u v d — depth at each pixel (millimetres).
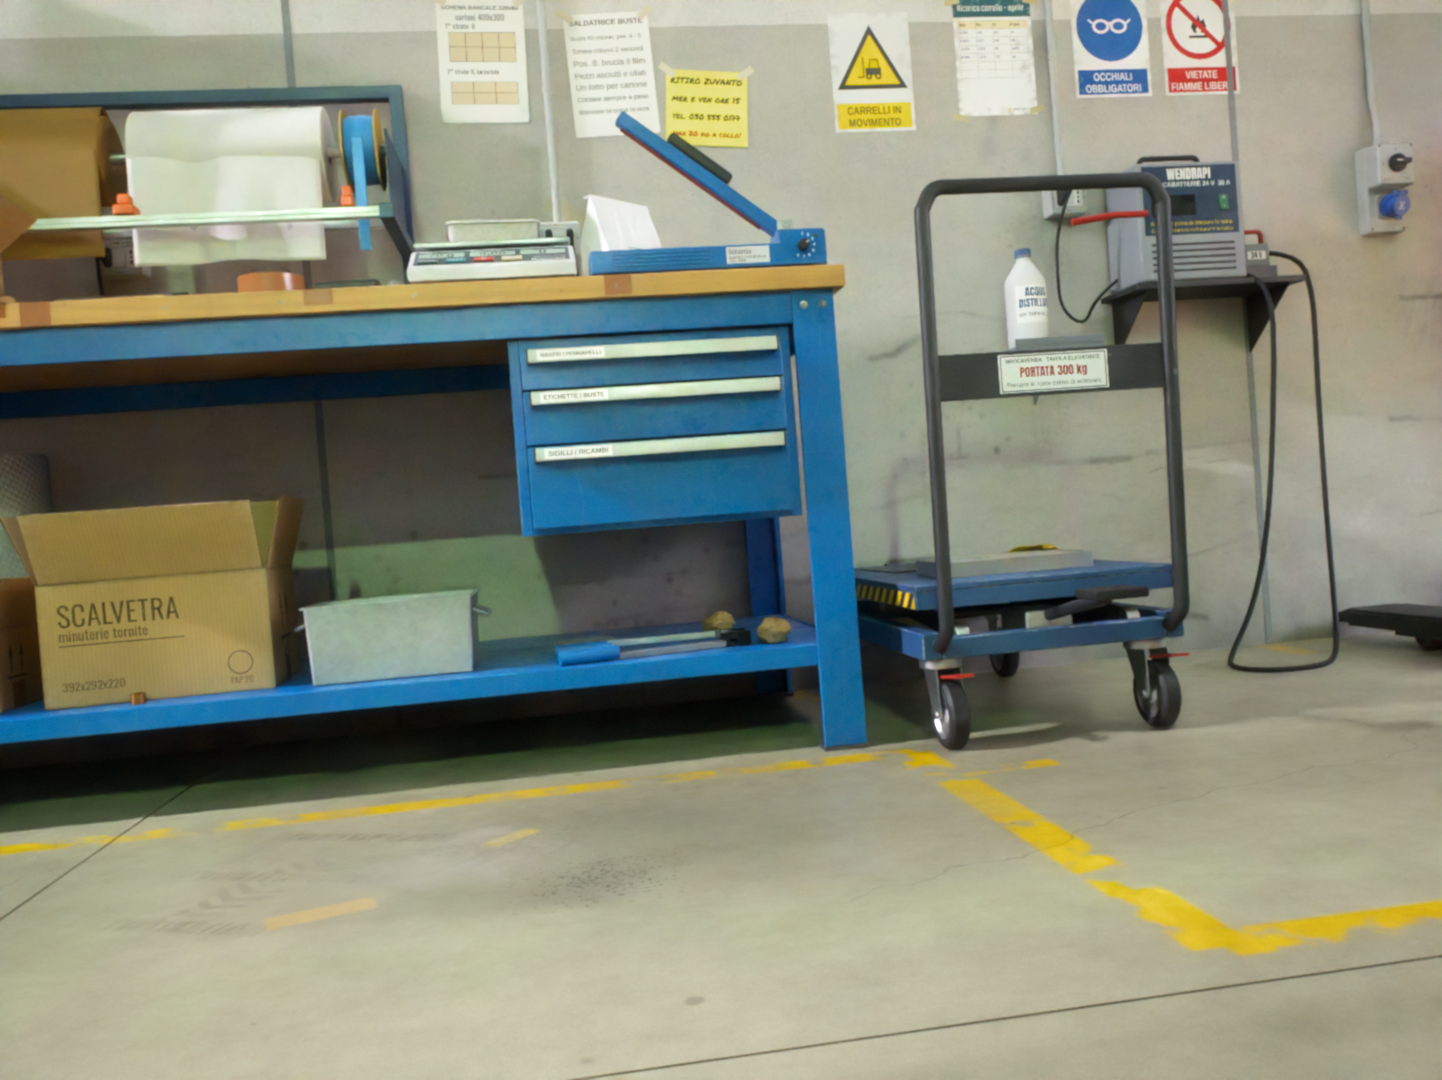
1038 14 3056
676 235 2927
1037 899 1307
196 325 2036
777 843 1609
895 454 3009
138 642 2126
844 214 2987
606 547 2907
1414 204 3211
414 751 2532
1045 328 2930
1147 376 2081
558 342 2143
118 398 2709
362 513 2824
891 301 3005
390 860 1675
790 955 1198
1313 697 2357
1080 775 1860
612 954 1239
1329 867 1338
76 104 2659
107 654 2116
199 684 2145
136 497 2752
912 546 3017
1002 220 3046
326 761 2494
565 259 2142
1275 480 3158
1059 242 3068
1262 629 3155
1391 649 2897
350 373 2782
